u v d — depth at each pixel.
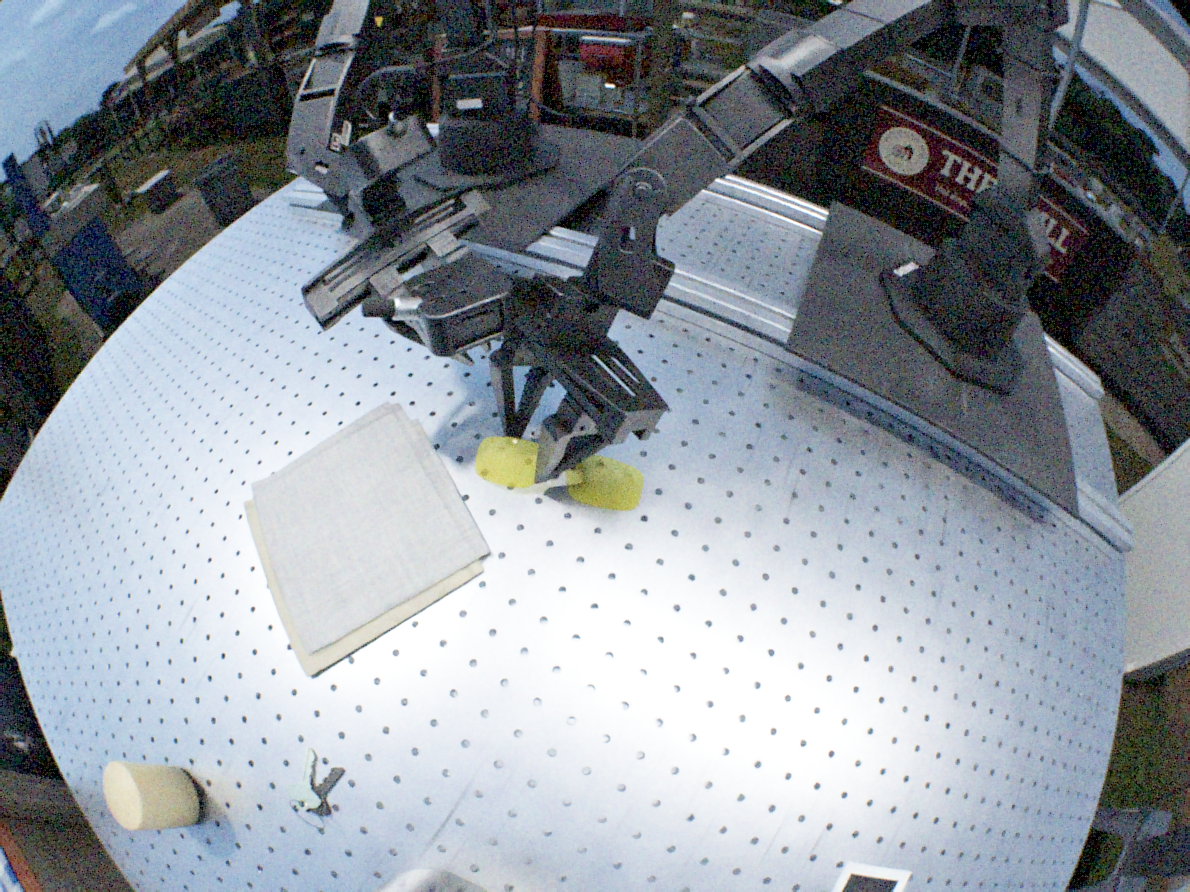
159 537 0.325
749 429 0.386
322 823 0.221
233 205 2.185
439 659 0.290
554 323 0.252
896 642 0.288
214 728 0.245
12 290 1.510
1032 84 0.134
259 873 0.188
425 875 0.199
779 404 0.400
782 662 0.287
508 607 0.310
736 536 0.337
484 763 0.255
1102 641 0.254
